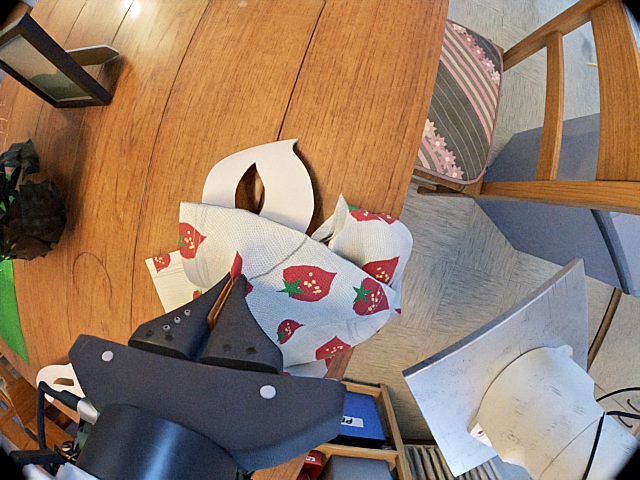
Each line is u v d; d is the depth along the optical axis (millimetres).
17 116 249
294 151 259
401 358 1101
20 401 397
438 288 1052
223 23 238
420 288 1053
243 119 255
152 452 53
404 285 1052
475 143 501
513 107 933
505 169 832
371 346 1093
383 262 222
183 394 85
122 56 242
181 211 185
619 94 181
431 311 1067
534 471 157
